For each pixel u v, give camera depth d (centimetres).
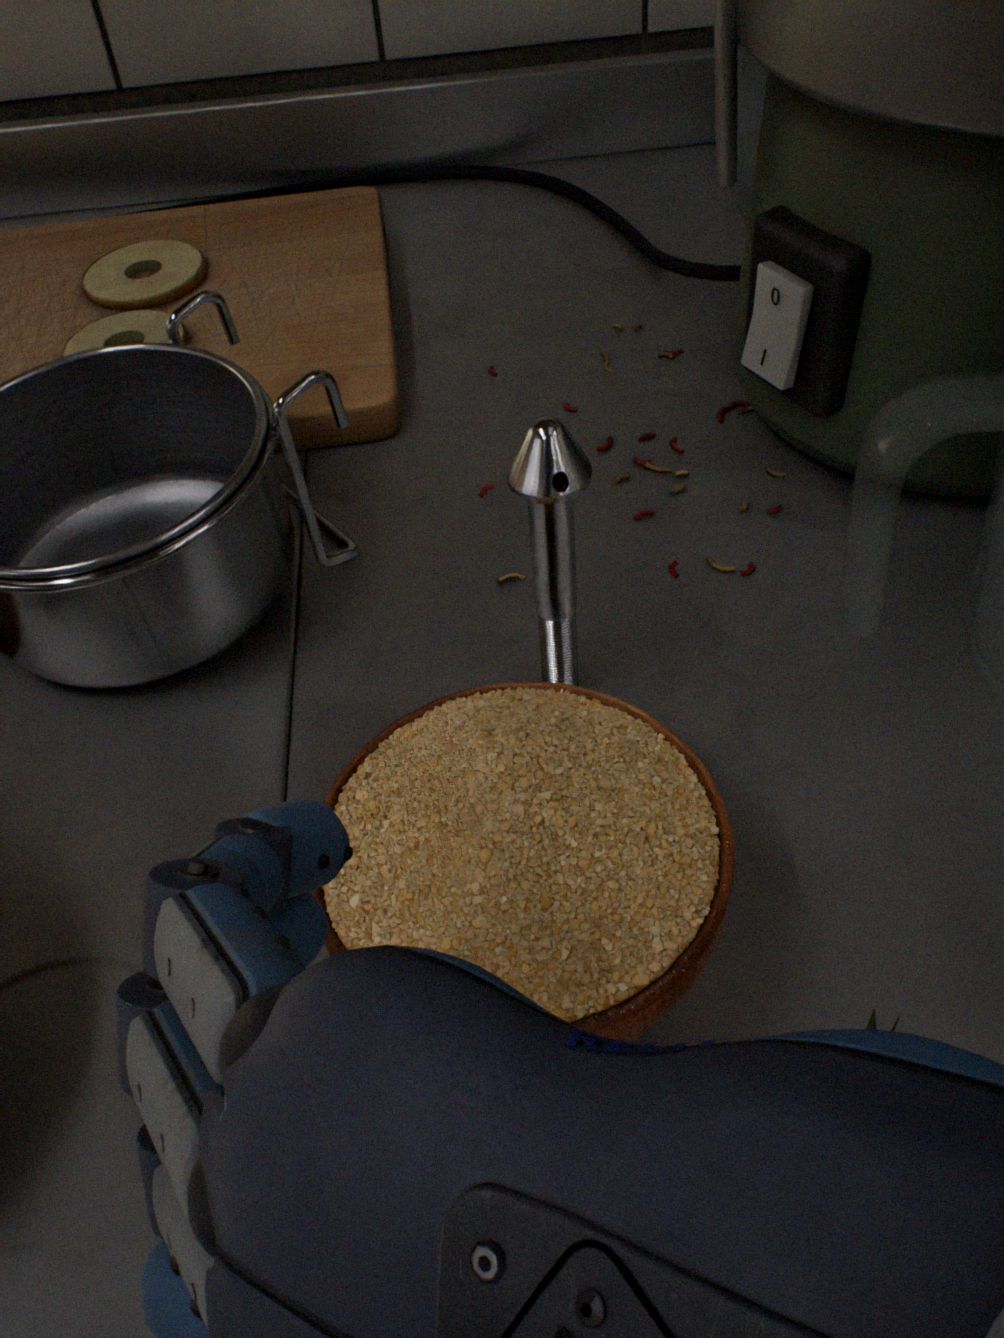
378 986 11.5
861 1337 8.2
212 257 60.4
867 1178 8.8
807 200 41.9
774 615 43.0
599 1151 9.8
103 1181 30.7
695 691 40.8
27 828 38.8
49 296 58.8
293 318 55.7
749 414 51.4
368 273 58.1
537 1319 9.5
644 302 58.3
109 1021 33.8
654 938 27.8
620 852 28.4
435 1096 10.6
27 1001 34.5
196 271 58.3
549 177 66.8
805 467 48.7
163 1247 16.7
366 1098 10.8
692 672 41.4
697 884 28.9
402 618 44.3
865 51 35.5
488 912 27.4
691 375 53.8
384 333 54.2
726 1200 9.1
